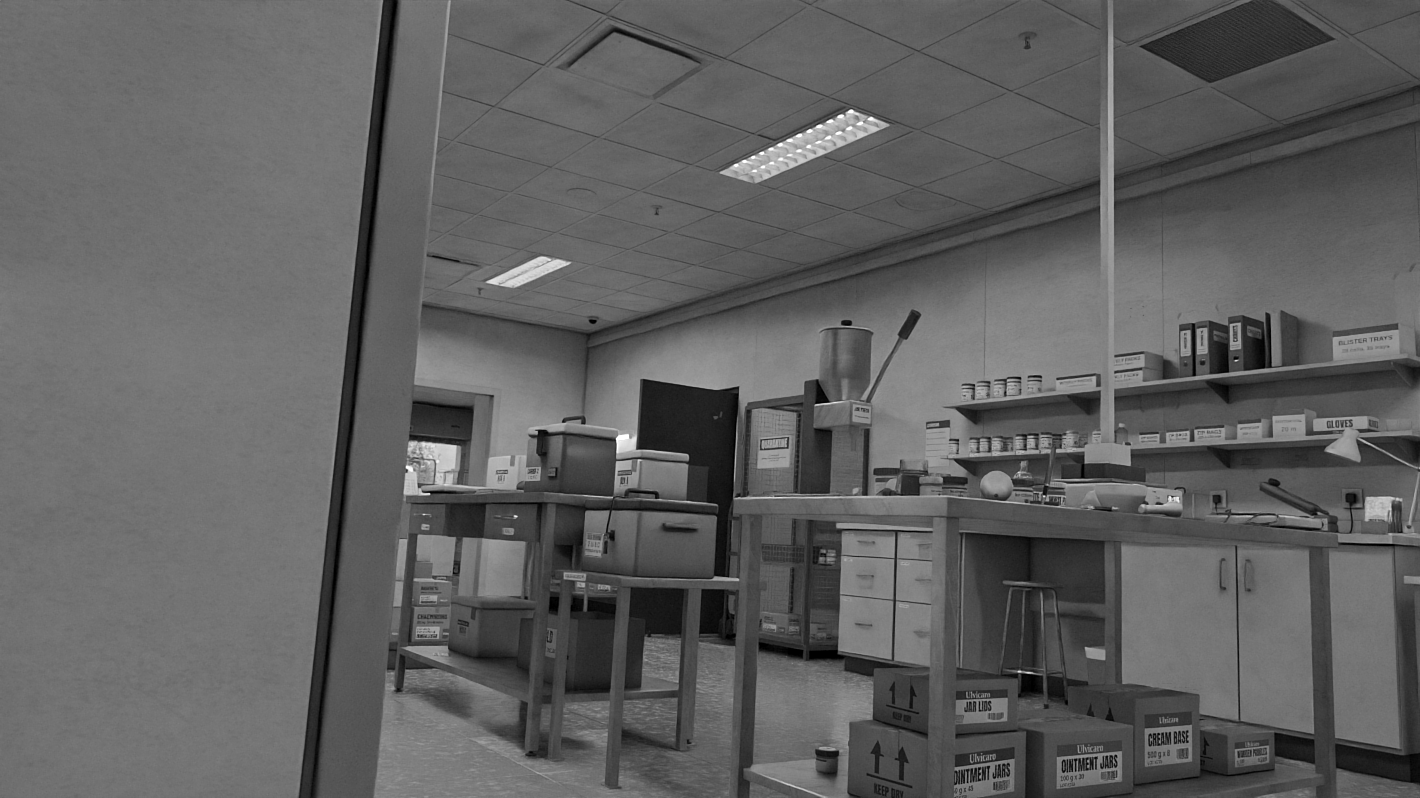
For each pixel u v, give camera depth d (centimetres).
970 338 656.4
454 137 573.3
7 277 70.0
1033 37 428.8
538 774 319.4
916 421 687.0
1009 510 202.9
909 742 207.7
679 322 955.6
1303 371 464.6
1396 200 457.9
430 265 850.2
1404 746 377.9
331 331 81.9
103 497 72.1
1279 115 491.2
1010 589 543.3
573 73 484.6
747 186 627.2
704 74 479.2
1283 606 416.3
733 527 845.1
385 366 84.3
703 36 443.8
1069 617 570.6
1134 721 245.0
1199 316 528.8
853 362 242.5
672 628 809.6
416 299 86.3
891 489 236.8
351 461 82.3
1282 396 488.8
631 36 452.2
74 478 71.2
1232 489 503.3
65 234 72.2
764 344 840.9
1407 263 451.0
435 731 378.2
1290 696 409.8
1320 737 269.2
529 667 389.1
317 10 83.5
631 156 587.9
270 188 80.2
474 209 700.3
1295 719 407.2
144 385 74.1
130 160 74.9
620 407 1031.0
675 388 830.8
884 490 238.6
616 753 309.0
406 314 85.7
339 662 80.3
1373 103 471.1
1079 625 564.7
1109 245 334.9
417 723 391.8
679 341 952.4
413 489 798.8
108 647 71.5
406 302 85.8
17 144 71.0
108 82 74.5
